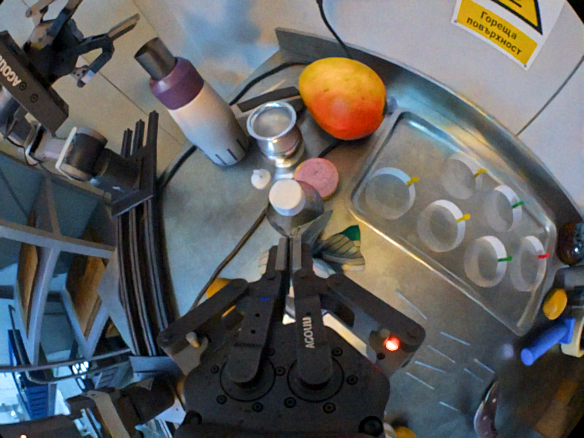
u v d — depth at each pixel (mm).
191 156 395
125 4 432
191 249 347
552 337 134
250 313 93
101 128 735
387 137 306
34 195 559
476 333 219
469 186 269
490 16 105
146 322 312
